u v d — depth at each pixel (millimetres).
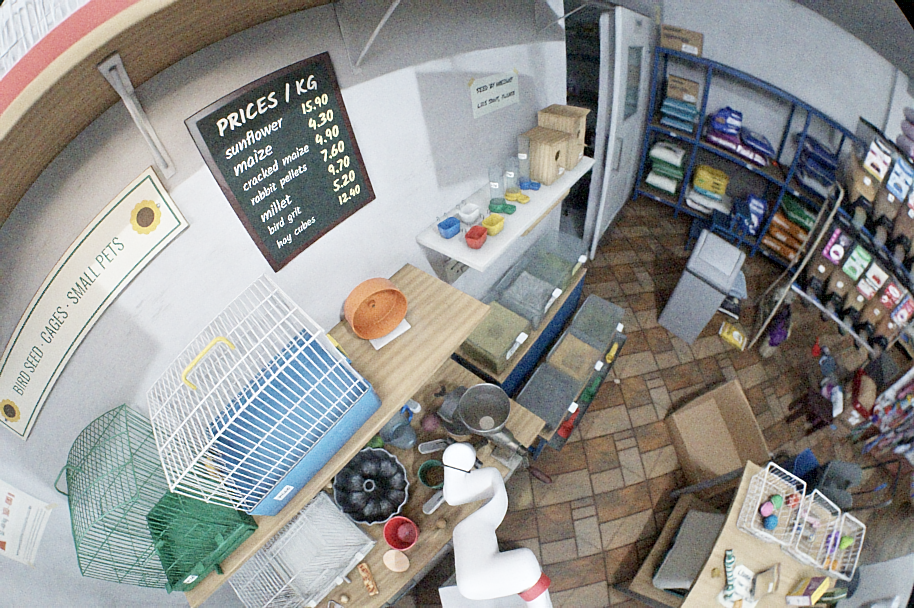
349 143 562
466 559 433
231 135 378
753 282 2160
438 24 535
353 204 651
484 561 420
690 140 2142
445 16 531
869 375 870
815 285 1101
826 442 1084
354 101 526
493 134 900
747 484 739
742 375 1693
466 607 706
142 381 416
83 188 214
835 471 652
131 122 235
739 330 1916
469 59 663
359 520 824
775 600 363
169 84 252
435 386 1170
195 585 371
